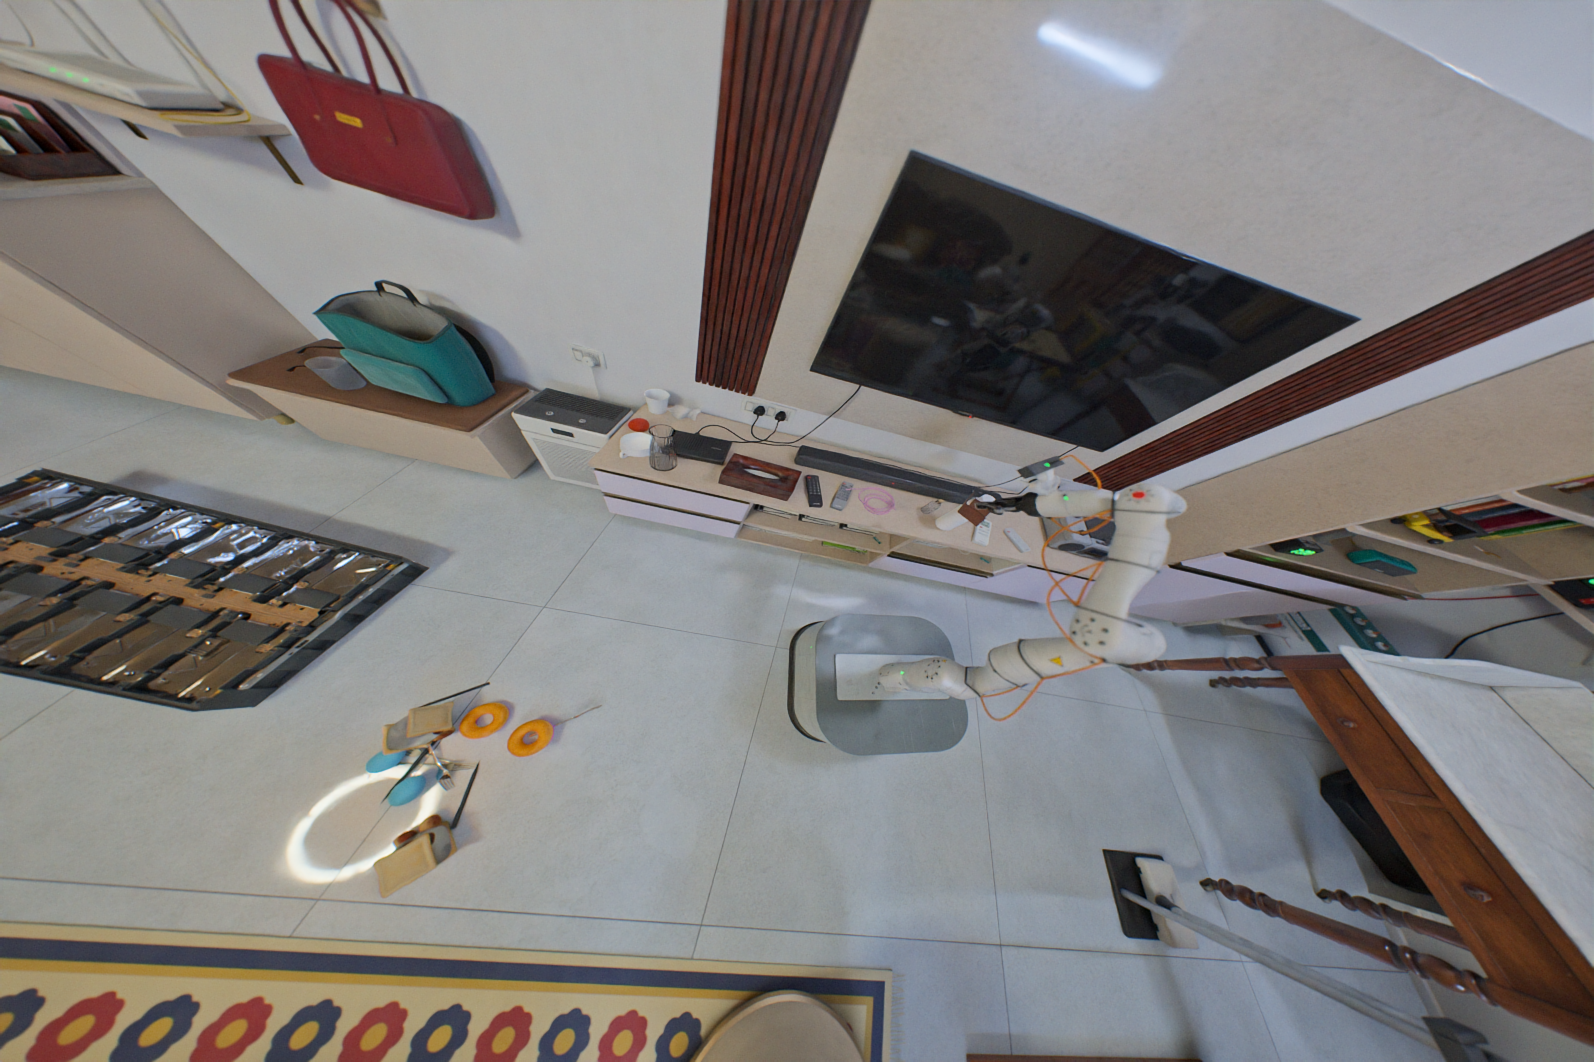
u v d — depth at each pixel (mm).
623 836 949
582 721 1078
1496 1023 1060
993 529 1371
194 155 840
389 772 919
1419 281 716
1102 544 1308
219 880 764
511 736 996
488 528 1373
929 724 1057
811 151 671
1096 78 551
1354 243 679
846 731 992
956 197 653
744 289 917
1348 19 480
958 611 1661
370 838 846
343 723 954
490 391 1256
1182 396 952
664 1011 793
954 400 1071
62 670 813
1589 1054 957
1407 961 865
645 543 1493
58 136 807
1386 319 782
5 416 1213
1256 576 1291
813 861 1008
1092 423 1076
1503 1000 765
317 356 1198
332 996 711
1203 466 1283
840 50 571
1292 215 656
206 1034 659
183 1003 672
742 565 1538
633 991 800
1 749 800
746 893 938
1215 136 586
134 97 638
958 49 545
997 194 641
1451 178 591
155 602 921
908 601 1629
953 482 1402
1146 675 1693
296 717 940
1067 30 517
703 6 554
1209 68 529
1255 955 867
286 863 797
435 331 1089
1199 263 690
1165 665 1523
